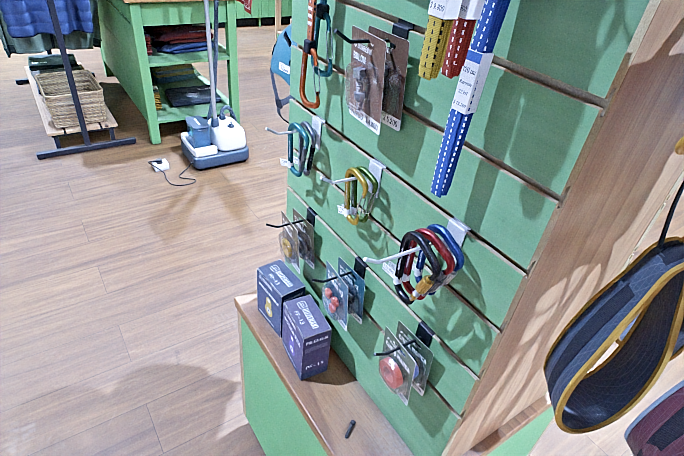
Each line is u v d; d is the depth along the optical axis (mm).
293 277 1004
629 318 484
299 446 1014
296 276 1008
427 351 687
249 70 4145
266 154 2915
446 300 646
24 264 1942
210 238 2195
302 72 729
